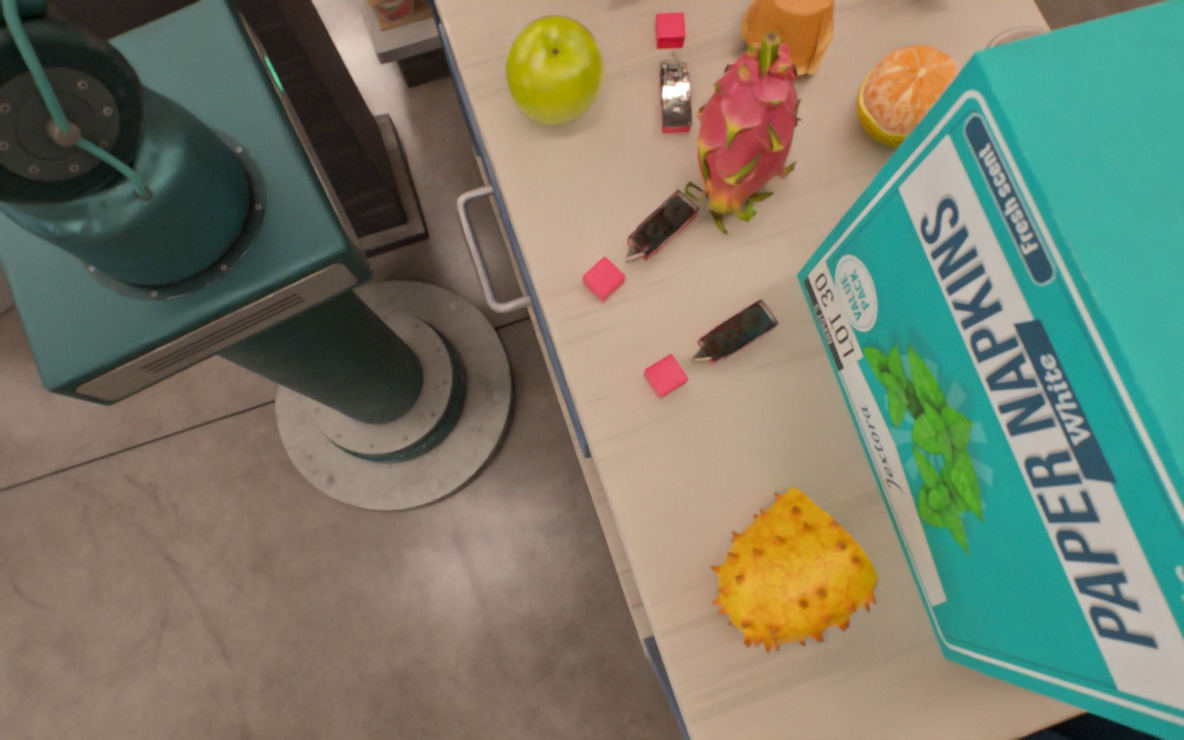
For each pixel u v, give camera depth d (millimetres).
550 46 494
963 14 576
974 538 376
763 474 485
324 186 618
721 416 495
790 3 505
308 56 924
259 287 581
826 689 451
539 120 526
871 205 387
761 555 413
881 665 454
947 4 578
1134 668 285
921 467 412
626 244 528
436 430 1250
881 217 380
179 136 501
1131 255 256
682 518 478
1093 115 270
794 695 450
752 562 414
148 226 499
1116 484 267
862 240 408
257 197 598
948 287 337
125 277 556
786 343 508
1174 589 254
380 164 1292
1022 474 321
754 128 467
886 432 445
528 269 528
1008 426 322
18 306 577
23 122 393
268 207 597
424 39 1407
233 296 578
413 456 1275
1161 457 244
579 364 506
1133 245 257
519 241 532
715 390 500
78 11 755
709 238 529
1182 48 277
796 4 504
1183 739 270
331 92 1008
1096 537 285
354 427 1221
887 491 469
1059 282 267
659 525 477
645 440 492
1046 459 302
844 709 448
